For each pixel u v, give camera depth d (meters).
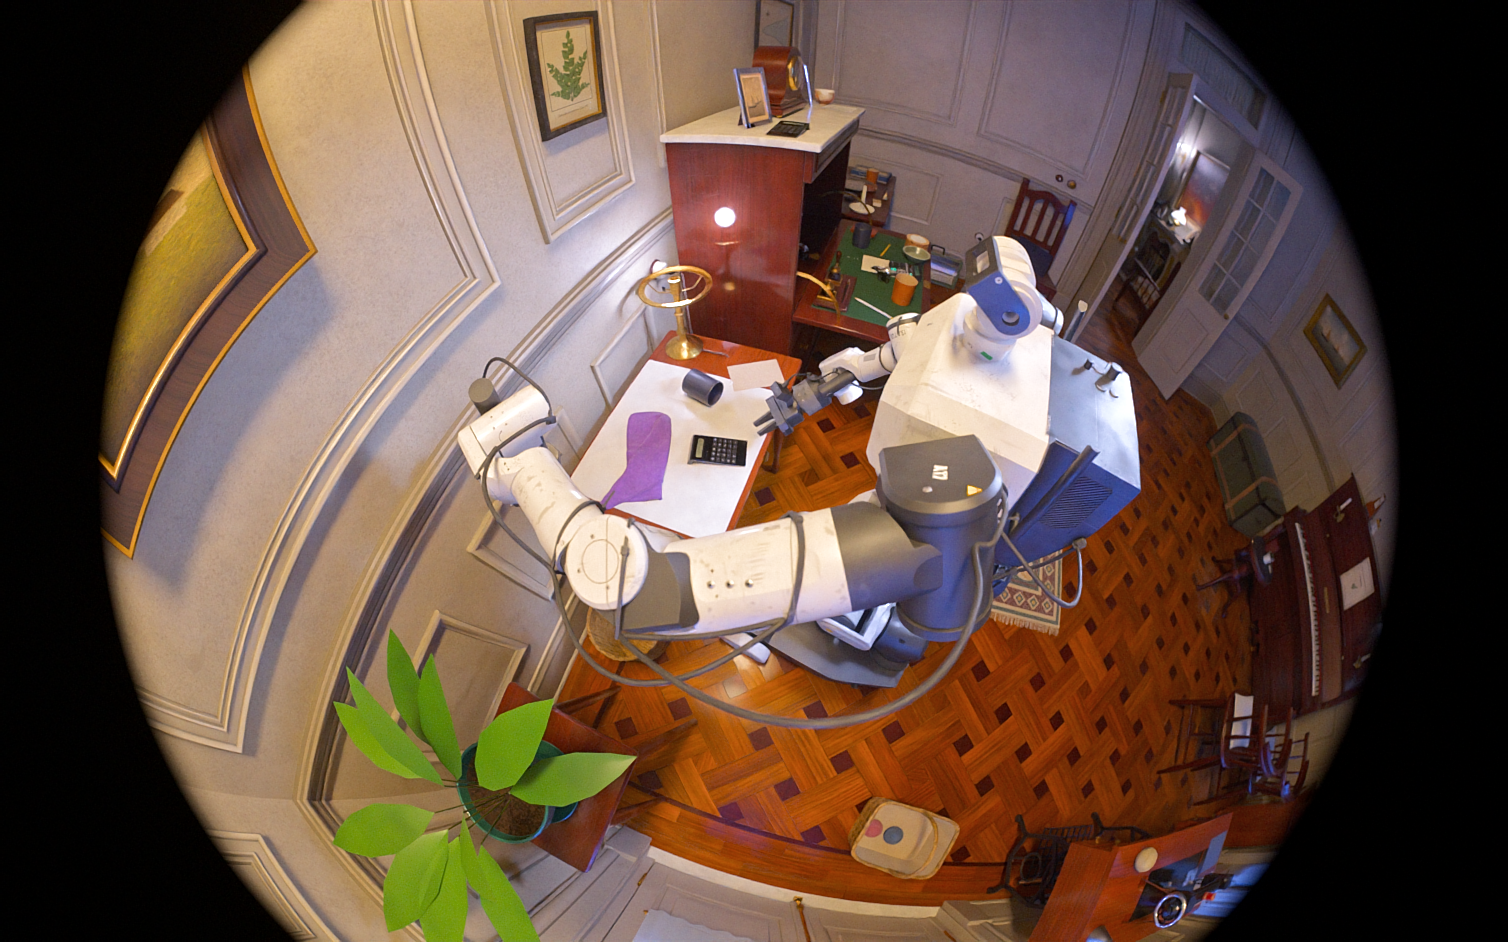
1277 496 1.154
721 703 0.212
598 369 1.123
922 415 0.357
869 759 1.237
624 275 1.080
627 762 0.422
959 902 0.824
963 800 1.105
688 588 0.302
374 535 0.535
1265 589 1.120
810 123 0.944
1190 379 2.262
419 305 0.511
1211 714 0.991
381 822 0.263
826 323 1.302
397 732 0.300
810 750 1.267
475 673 0.886
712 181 0.975
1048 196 1.898
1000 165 1.940
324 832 0.226
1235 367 1.810
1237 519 1.525
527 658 1.144
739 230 1.098
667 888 0.838
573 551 0.314
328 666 0.410
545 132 0.564
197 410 0.153
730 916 0.751
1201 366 2.101
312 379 0.350
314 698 0.368
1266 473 1.277
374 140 0.269
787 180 0.911
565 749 0.624
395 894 0.181
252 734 0.196
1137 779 0.957
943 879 0.918
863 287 1.427
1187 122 1.529
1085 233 1.986
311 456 0.377
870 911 0.875
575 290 0.900
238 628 0.225
